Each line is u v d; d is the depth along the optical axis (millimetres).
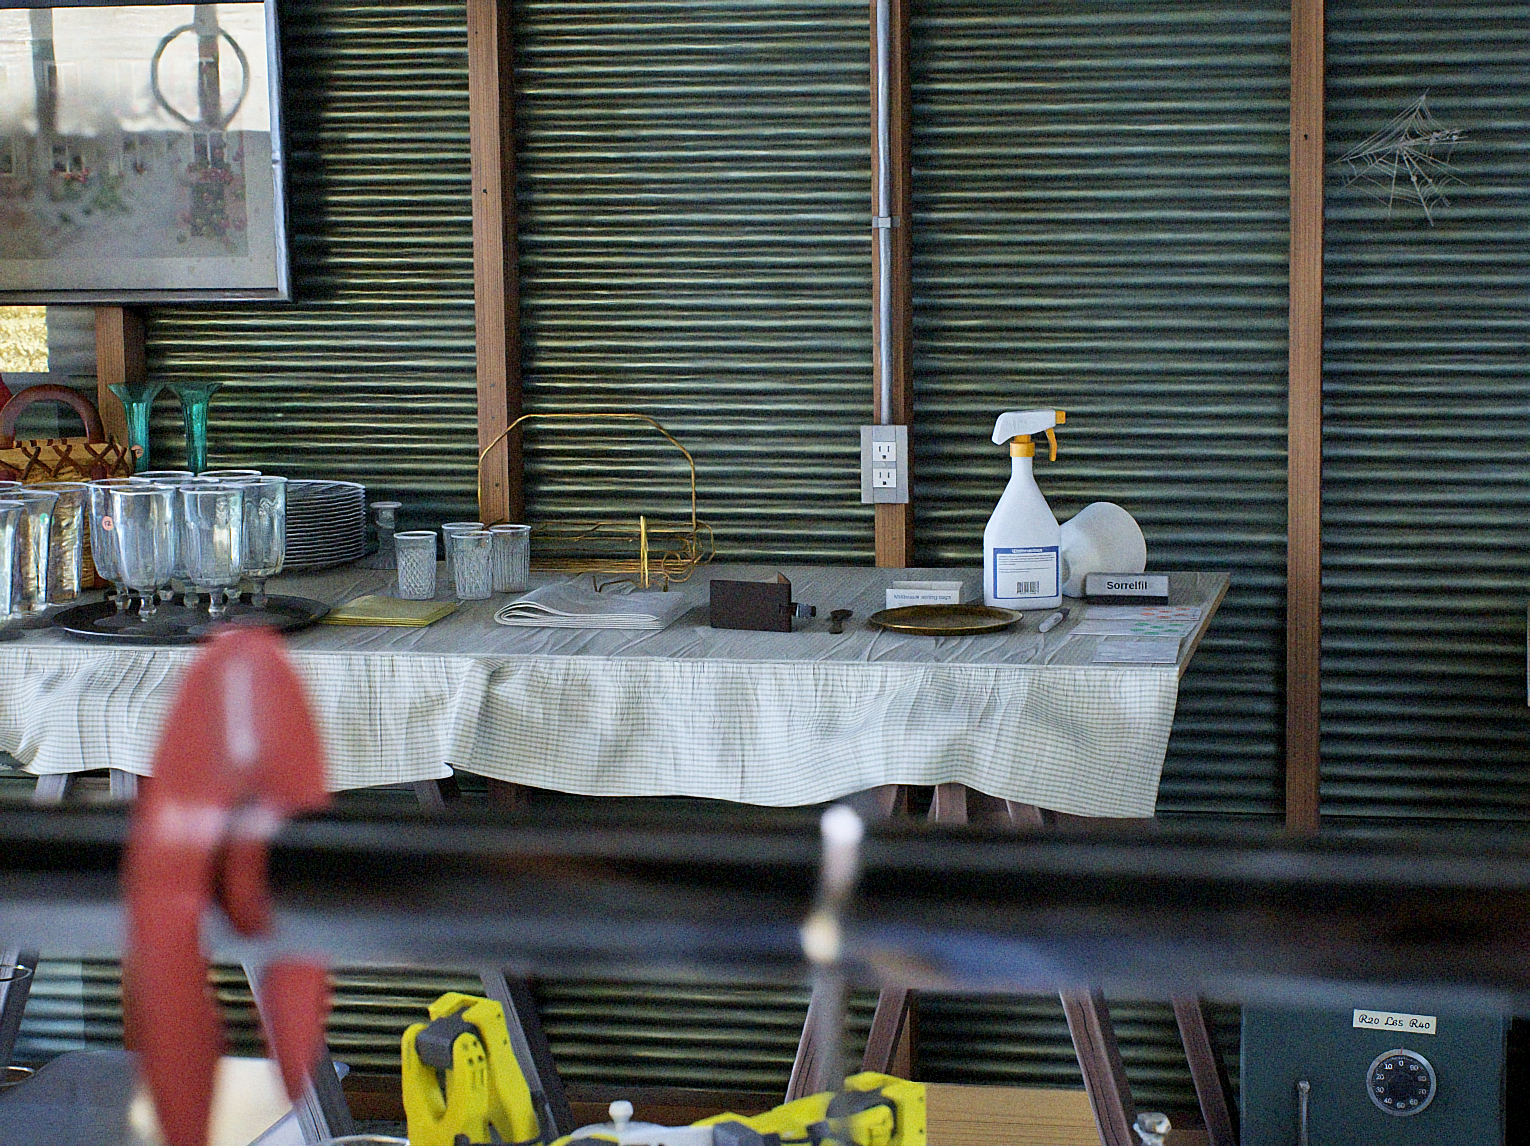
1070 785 4428
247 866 562
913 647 4638
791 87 5441
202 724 554
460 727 4592
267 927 563
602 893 550
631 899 549
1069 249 5398
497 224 5470
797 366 5500
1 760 5859
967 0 5370
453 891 555
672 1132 2075
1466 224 5277
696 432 5550
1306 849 534
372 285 5620
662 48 5473
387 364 5631
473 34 5436
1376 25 5262
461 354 5611
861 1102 2239
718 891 547
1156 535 5428
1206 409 5385
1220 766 5460
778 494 5536
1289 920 529
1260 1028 4996
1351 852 533
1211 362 5376
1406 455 5335
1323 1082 4989
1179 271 5369
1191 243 5359
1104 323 5397
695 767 4589
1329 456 5359
